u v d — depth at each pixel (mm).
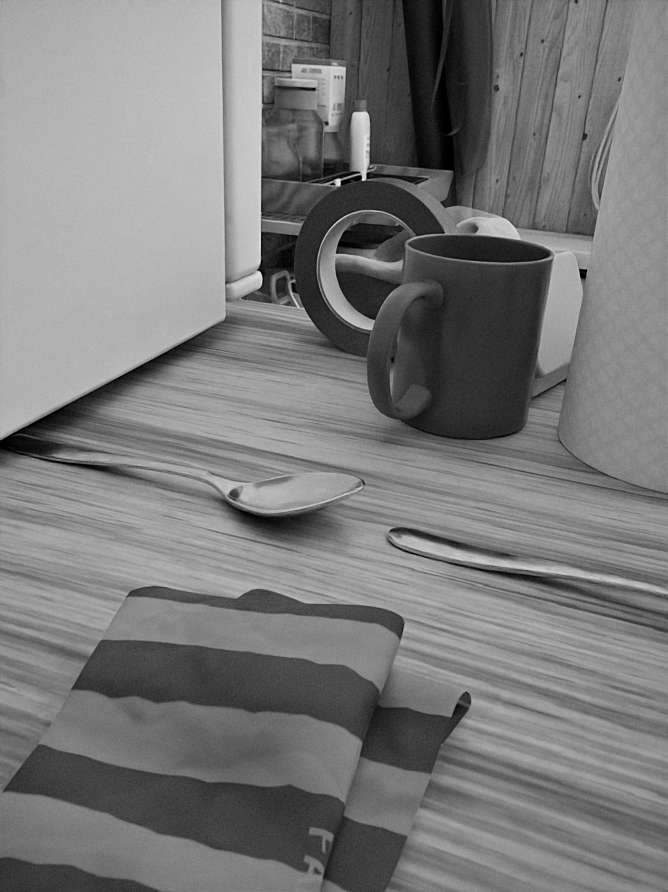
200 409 459
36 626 277
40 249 371
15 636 271
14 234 354
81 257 401
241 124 535
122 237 430
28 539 326
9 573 304
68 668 258
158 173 452
